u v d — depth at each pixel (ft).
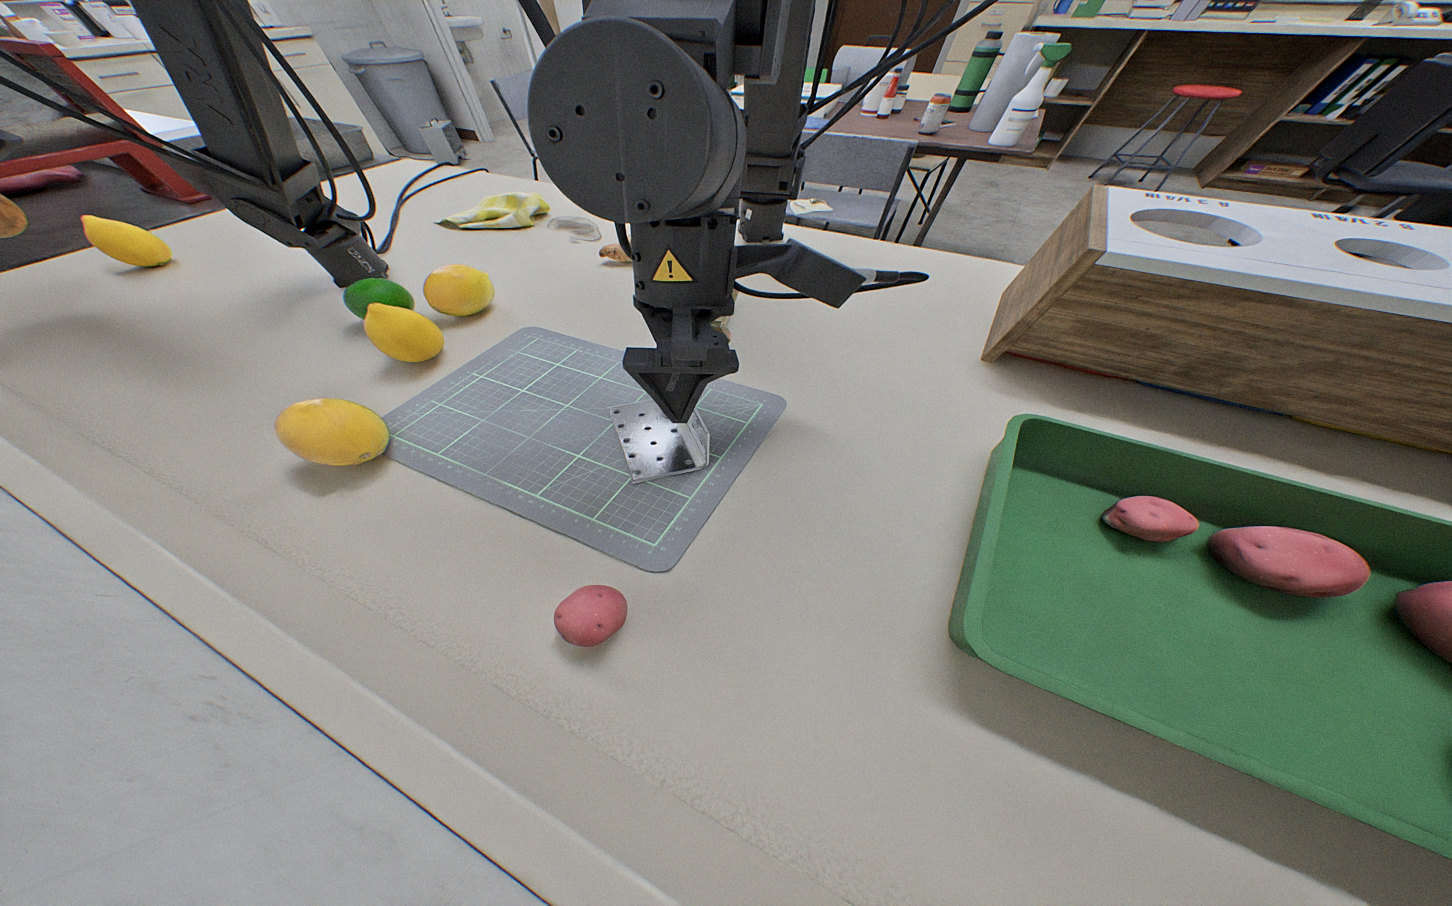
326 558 0.893
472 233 1.965
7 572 0.490
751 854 0.563
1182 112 9.801
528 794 0.445
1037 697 0.720
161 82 7.273
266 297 1.595
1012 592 0.832
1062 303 1.077
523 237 1.934
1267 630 0.783
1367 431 1.035
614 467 1.043
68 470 0.771
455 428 1.133
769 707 0.712
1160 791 0.638
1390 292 0.819
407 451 1.080
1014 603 0.818
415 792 0.437
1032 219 8.524
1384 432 1.021
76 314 1.523
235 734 0.412
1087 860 0.589
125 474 0.935
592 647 0.775
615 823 0.472
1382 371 0.920
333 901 0.300
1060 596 0.826
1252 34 8.550
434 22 9.955
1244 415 1.162
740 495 0.995
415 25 10.231
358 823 0.378
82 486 0.722
